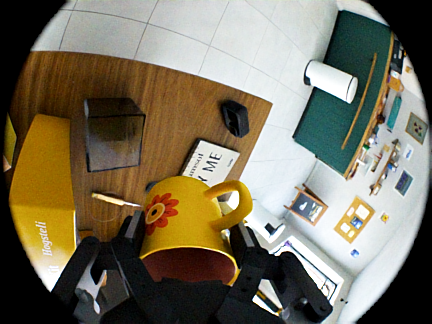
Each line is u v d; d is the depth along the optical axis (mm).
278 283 105
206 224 146
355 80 1544
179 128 373
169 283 78
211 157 459
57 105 200
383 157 2887
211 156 457
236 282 79
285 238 3953
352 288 2630
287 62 1664
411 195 2292
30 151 121
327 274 3330
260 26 1244
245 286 76
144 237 136
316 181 4080
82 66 200
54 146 155
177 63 1056
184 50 1032
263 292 2467
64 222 109
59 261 117
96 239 91
